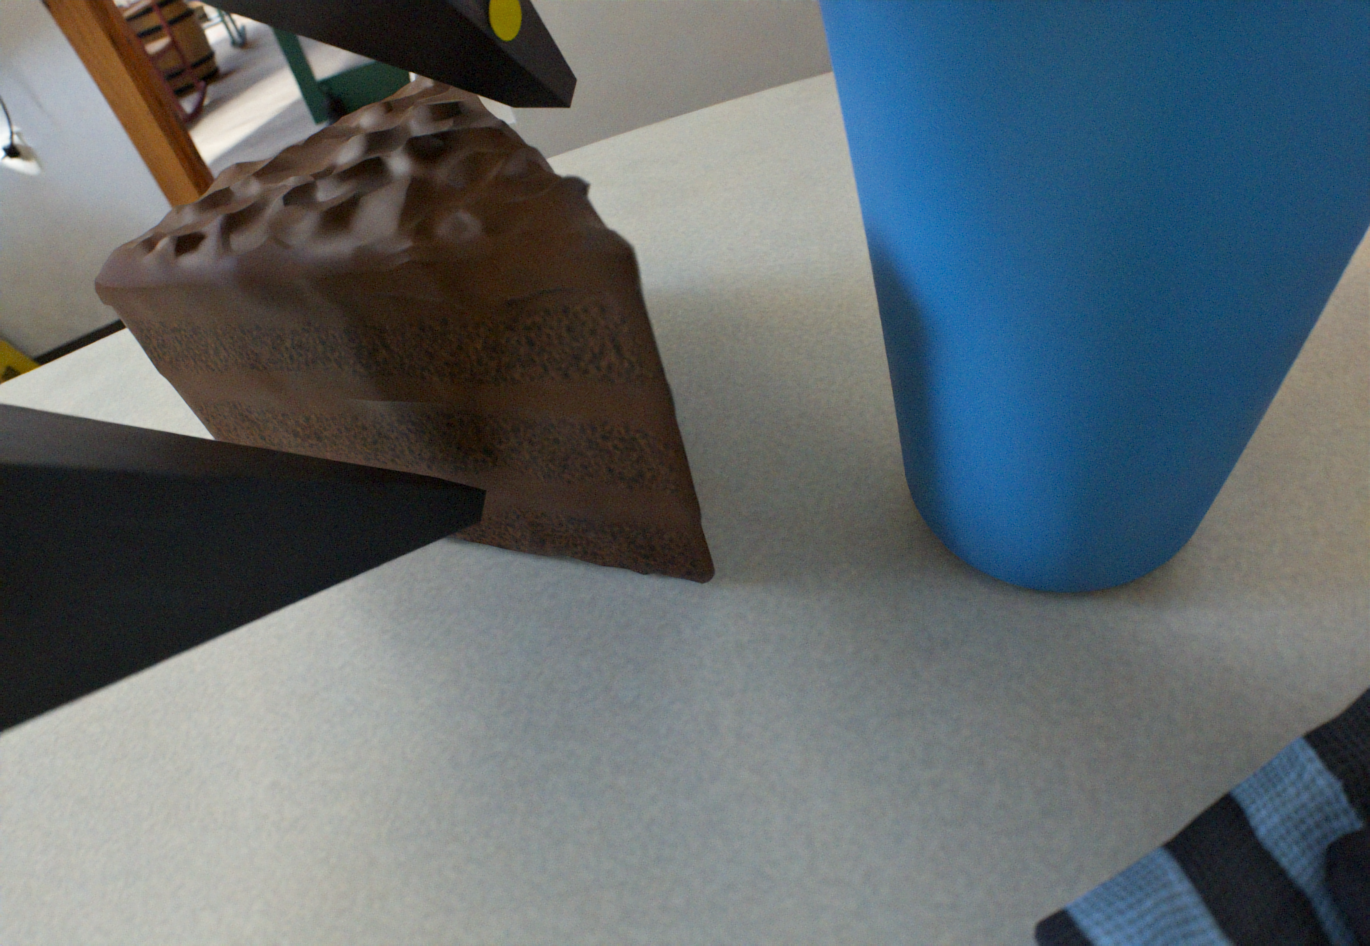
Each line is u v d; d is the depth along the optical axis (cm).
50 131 176.1
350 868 10.8
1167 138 5.7
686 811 10.7
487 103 50.8
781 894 9.7
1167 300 7.0
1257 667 10.3
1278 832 7.0
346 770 12.0
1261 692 10.1
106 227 195.8
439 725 12.3
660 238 21.6
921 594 12.4
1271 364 8.2
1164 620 11.2
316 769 12.1
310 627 14.2
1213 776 9.5
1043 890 9.0
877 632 12.1
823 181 22.3
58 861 11.5
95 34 165.8
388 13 9.8
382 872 10.7
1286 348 8.1
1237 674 10.3
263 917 10.4
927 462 11.4
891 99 7.6
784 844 10.1
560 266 8.9
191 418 20.2
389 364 11.3
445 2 9.3
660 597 13.3
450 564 14.7
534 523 13.4
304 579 9.2
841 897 9.5
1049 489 9.6
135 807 12.0
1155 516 9.9
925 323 9.3
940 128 6.9
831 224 20.6
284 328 11.3
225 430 14.3
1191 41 5.1
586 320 9.6
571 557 14.3
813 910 9.4
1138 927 6.3
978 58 6.0
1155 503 9.7
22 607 6.1
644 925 9.7
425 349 10.8
